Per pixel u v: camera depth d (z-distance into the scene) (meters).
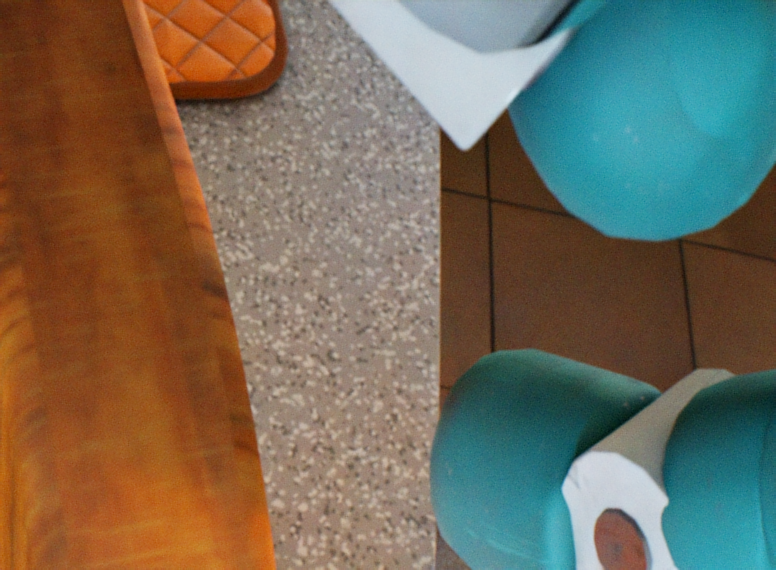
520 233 1.906
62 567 0.124
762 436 0.100
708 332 1.827
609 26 0.080
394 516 0.585
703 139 0.080
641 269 1.883
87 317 0.130
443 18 0.074
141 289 0.132
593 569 0.119
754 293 1.870
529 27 0.072
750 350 1.813
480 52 0.076
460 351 1.788
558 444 0.121
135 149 0.139
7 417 0.130
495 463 0.127
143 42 0.148
